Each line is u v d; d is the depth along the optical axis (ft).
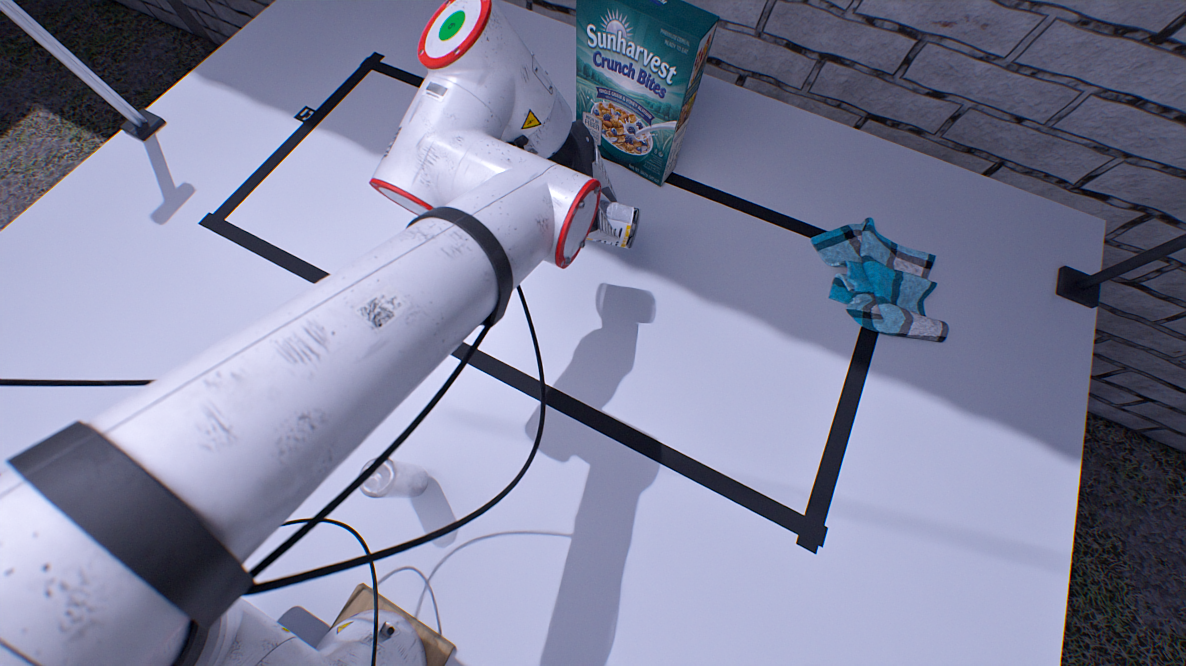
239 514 0.516
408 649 1.785
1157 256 2.183
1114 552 4.443
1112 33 2.409
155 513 0.450
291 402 0.574
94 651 0.412
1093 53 2.510
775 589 1.999
